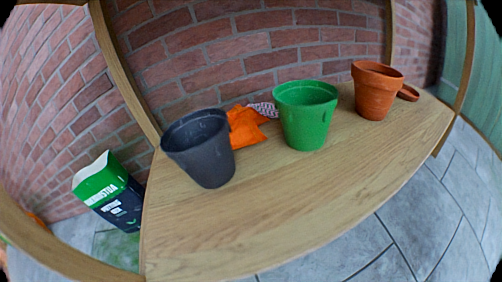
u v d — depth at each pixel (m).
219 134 0.229
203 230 0.240
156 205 0.295
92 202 0.364
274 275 0.367
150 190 0.332
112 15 0.237
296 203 0.245
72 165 0.455
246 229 0.230
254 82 0.543
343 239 0.391
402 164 0.229
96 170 0.421
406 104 0.367
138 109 0.409
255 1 0.357
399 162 0.235
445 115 0.270
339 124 0.365
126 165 0.578
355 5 0.392
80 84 0.310
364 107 0.340
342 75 0.616
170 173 0.362
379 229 0.365
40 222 0.402
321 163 0.292
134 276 0.154
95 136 0.446
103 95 0.381
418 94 0.360
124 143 0.517
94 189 0.354
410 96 0.357
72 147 0.415
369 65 0.337
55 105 0.285
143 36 0.329
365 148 0.289
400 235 0.314
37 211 0.437
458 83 0.414
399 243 0.297
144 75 0.405
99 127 0.436
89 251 0.442
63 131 0.358
